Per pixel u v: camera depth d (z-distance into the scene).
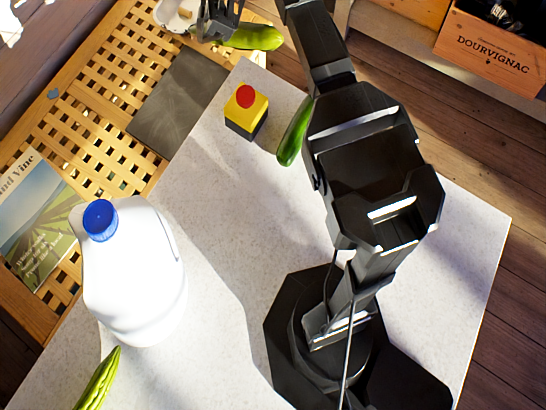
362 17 1.861
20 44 1.265
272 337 0.749
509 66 1.592
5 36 1.214
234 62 1.364
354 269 0.448
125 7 1.486
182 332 0.768
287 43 2.041
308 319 0.610
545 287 1.522
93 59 1.394
